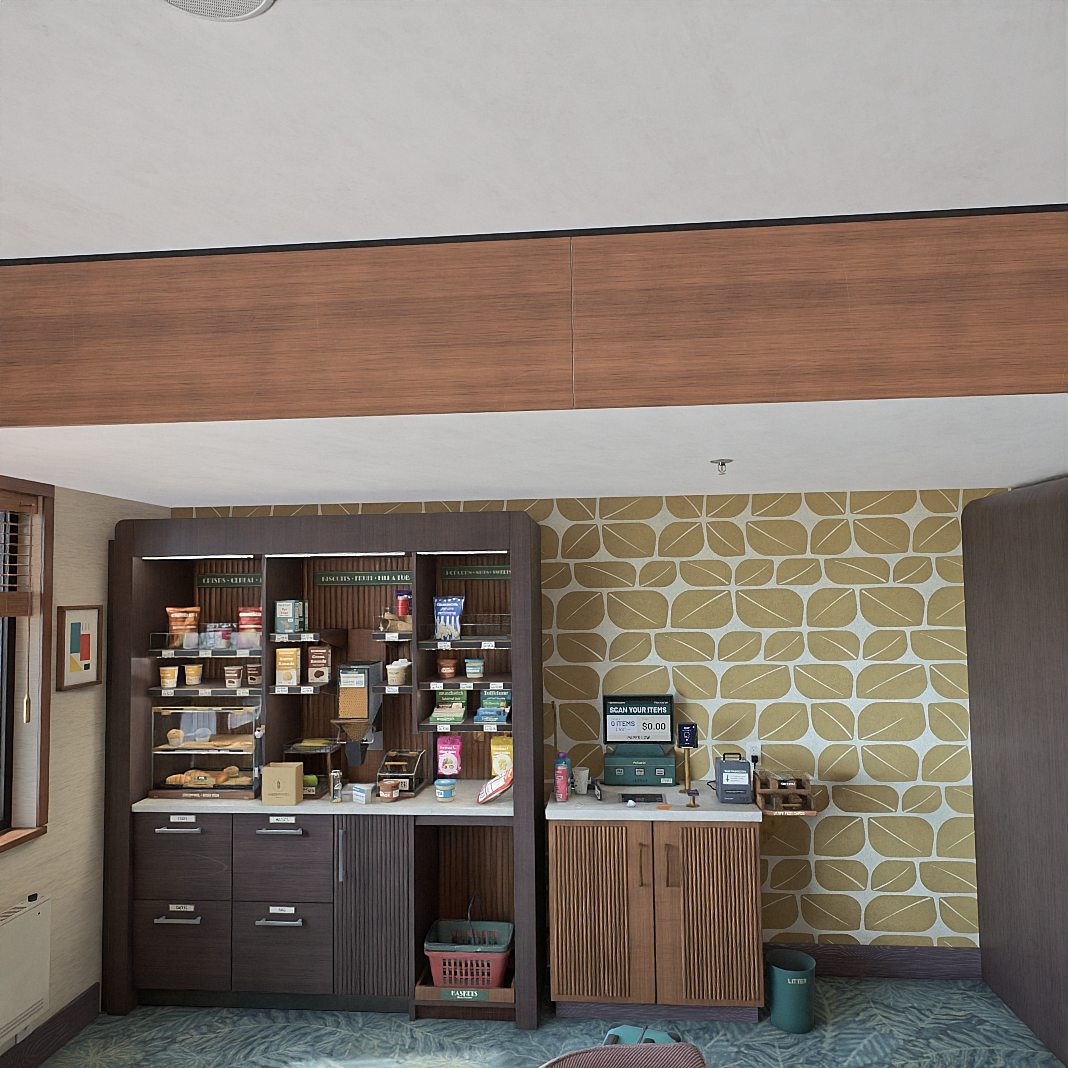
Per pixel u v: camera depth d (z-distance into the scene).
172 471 2.942
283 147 1.608
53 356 2.078
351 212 1.886
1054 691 3.032
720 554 3.892
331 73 1.381
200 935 3.488
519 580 3.415
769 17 1.260
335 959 3.432
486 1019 3.388
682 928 3.302
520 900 3.343
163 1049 3.205
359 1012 3.466
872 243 1.911
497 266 1.988
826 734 3.804
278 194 1.797
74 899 3.348
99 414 2.058
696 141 1.607
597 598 3.932
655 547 3.921
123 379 2.058
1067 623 2.938
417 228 1.974
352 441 2.407
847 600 3.828
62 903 3.274
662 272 1.951
